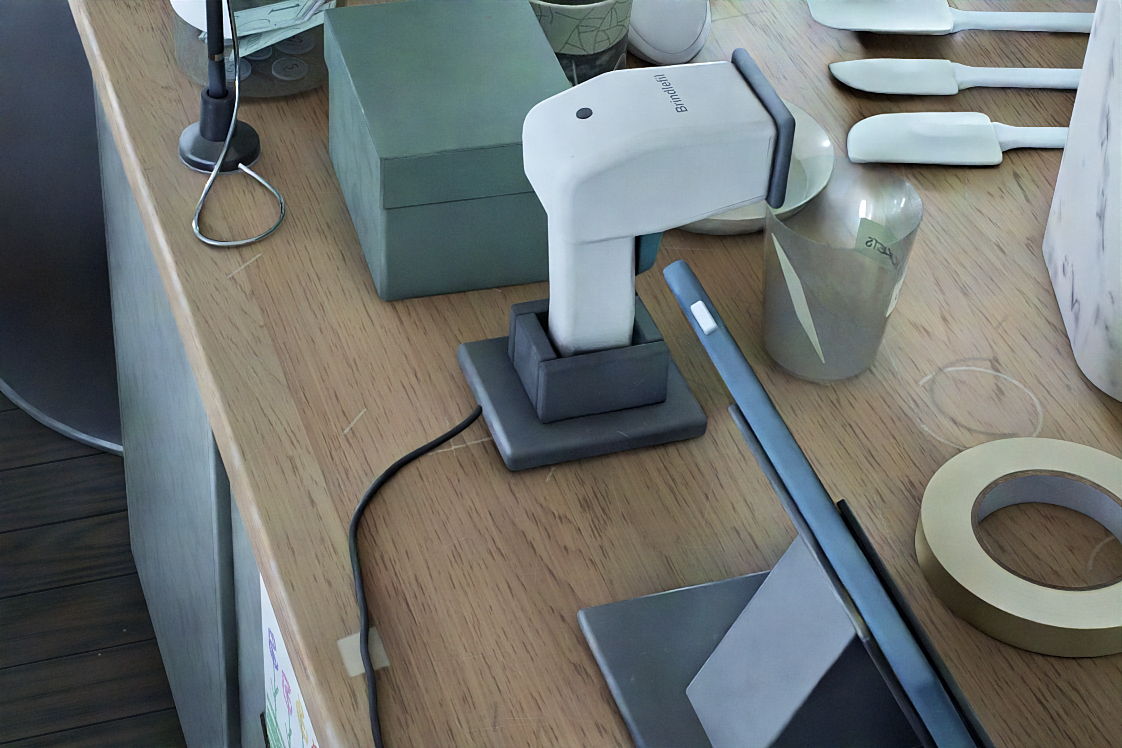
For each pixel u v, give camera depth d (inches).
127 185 67.66
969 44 58.80
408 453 46.15
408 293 49.82
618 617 42.70
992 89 57.31
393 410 47.27
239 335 48.77
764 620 40.03
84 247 83.37
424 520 44.94
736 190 43.80
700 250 51.81
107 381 87.13
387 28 50.91
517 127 48.36
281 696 58.28
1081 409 48.45
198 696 72.03
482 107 48.83
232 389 47.49
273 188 52.46
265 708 61.58
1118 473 45.89
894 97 56.81
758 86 43.95
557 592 43.69
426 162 47.69
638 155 42.54
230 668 65.41
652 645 42.22
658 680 41.60
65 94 79.33
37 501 86.98
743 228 51.86
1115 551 45.33
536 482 45.91
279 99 55.33
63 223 83.06
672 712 41.05
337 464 45.99
